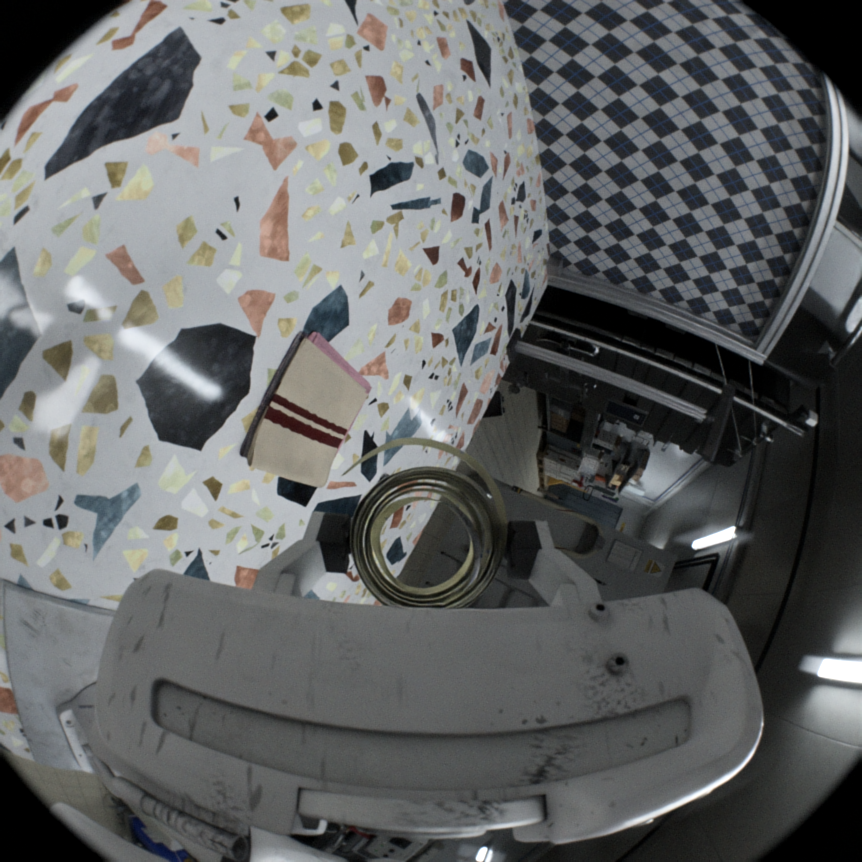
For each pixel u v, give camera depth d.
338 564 0.138
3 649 0.093
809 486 1.930
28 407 0.137
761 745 0.928
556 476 7.527
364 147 0.304
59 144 0.070
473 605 3.462
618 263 0.818
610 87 0.400
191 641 0.081
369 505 0.154
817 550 1.514
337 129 0.266
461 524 3.850
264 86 0.181
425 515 0.806
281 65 0.176
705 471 5.451
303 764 0.060
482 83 0.390
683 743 0.058
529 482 7.323
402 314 0.482
